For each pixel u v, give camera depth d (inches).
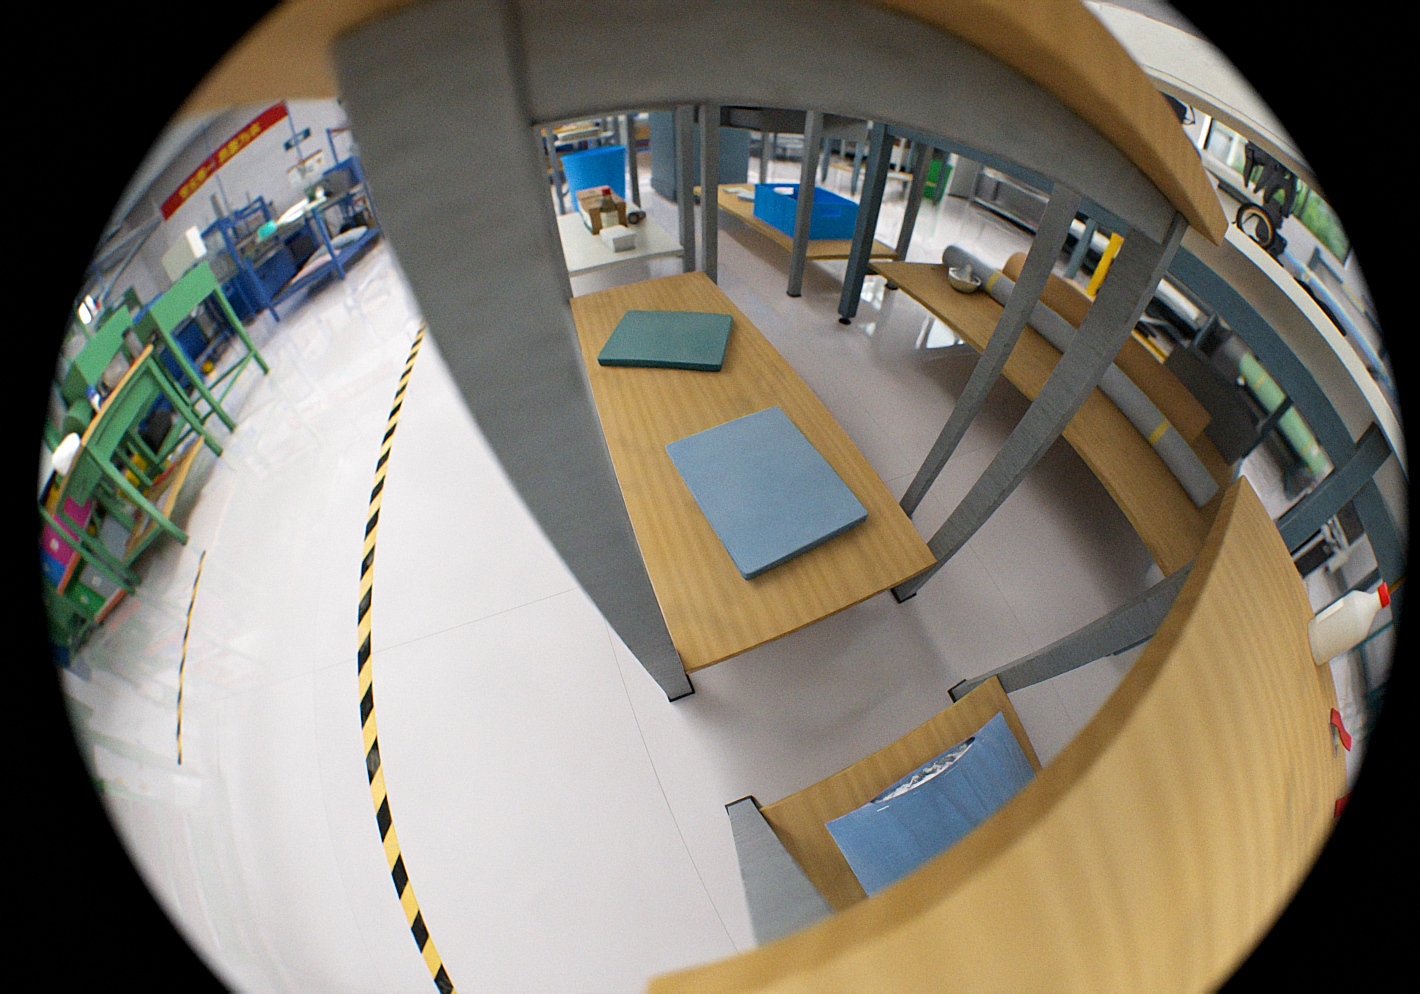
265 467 38.16
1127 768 2.96
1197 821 2.07
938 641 28.13
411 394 44.41
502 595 29.68
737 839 12.81
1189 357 30.35
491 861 18.47
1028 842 2.75
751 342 36.39
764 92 2.58
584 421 5.25
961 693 24.47
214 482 36.93
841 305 50.08
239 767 16.04
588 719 24.95
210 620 23.81
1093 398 31.09
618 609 10.60
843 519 24.75
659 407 31.12
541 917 16.61
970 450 39.30
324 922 10.70
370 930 12.17
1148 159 2.54
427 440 39.32
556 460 5.60
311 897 11.72
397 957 11.44
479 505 34.40
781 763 23.67
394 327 57.08
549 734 24.15
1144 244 6.38
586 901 17.77
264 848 12.38
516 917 16.29
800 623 21.92
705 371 33.72
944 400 43.72
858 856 13.39
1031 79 2.30
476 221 2.65
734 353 35.29
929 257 73.66
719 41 1.99
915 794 14.62
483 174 2.31
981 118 2.99
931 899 2.67
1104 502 36.13
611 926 16.86
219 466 39.20
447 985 11.22
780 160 148.63
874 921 2.76
